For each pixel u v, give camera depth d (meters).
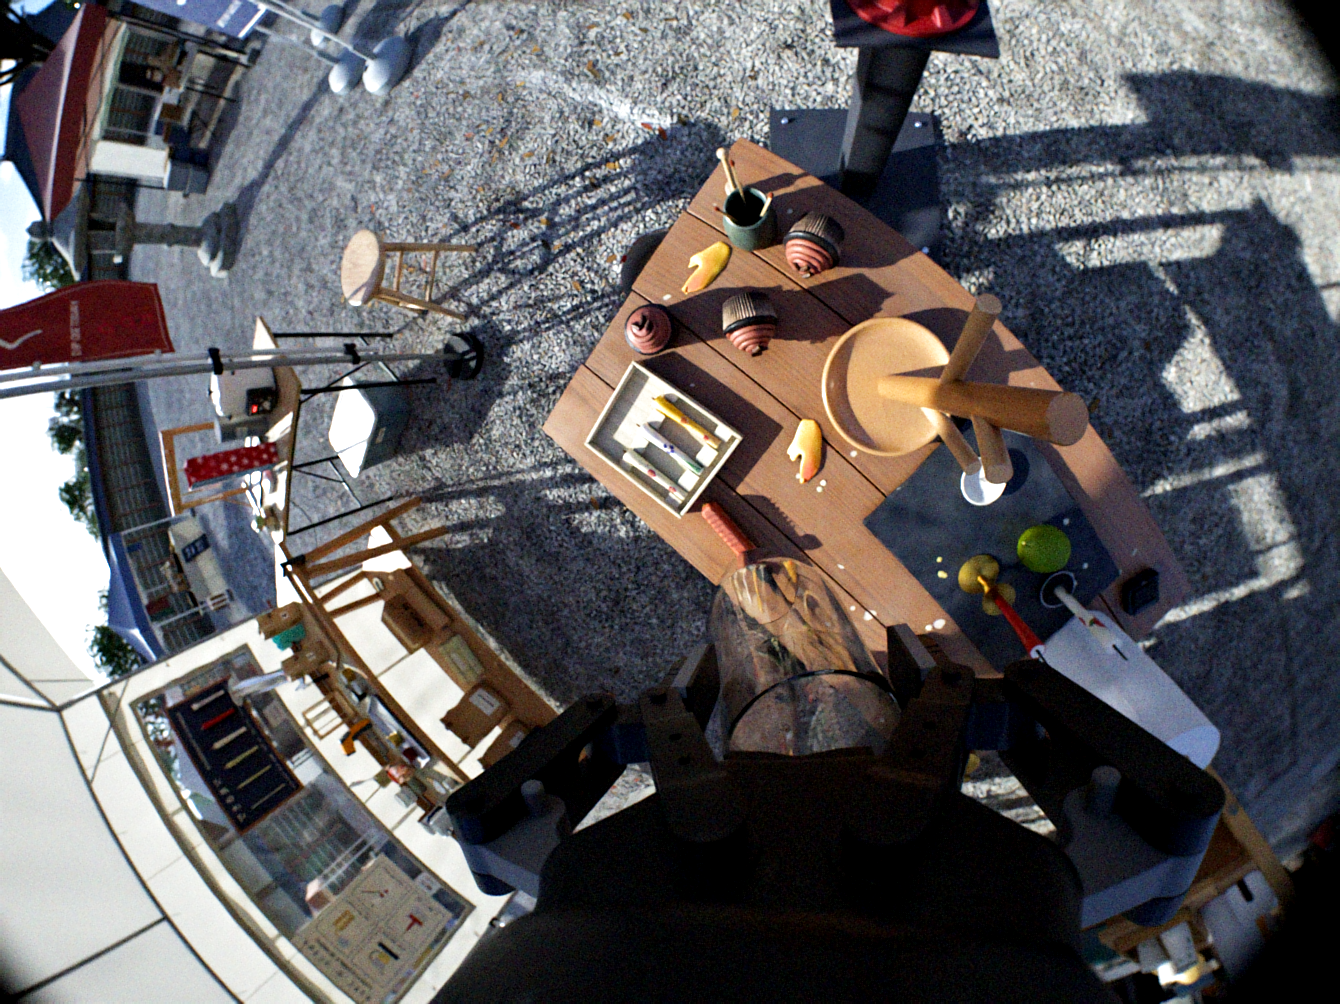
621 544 1.501
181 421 5.252
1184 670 0.573
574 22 1.090
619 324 0.509
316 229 1.999
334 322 2.044
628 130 1.138
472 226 1.487
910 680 0.084
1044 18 0.439
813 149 0.919
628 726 0.096
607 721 0.097
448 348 1.597
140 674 0.874
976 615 0.375
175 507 1.175
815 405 0.431
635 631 1.573
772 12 0.826
